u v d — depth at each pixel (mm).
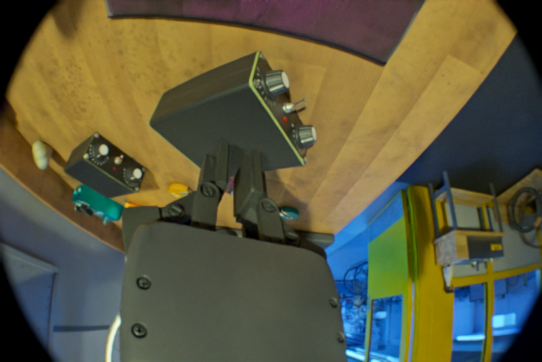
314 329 91
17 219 273
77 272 479
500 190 1953
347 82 180
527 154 1365
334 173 300
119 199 460
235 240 109
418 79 163
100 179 283
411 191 2040
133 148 286
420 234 1845
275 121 170
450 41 125
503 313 5749
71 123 239
